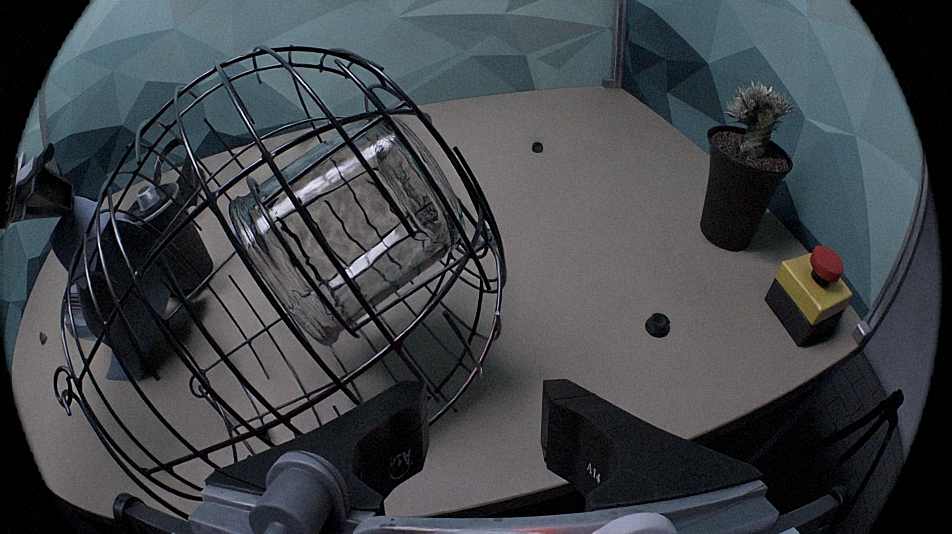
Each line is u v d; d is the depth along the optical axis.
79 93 0.513
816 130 0.362
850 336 0.329
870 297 0.322
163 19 0.511
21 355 0.372
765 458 0.971
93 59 0.482
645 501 0.075
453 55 0.721
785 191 0.448
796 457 0.715
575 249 0.453
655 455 0.092
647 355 0.351
